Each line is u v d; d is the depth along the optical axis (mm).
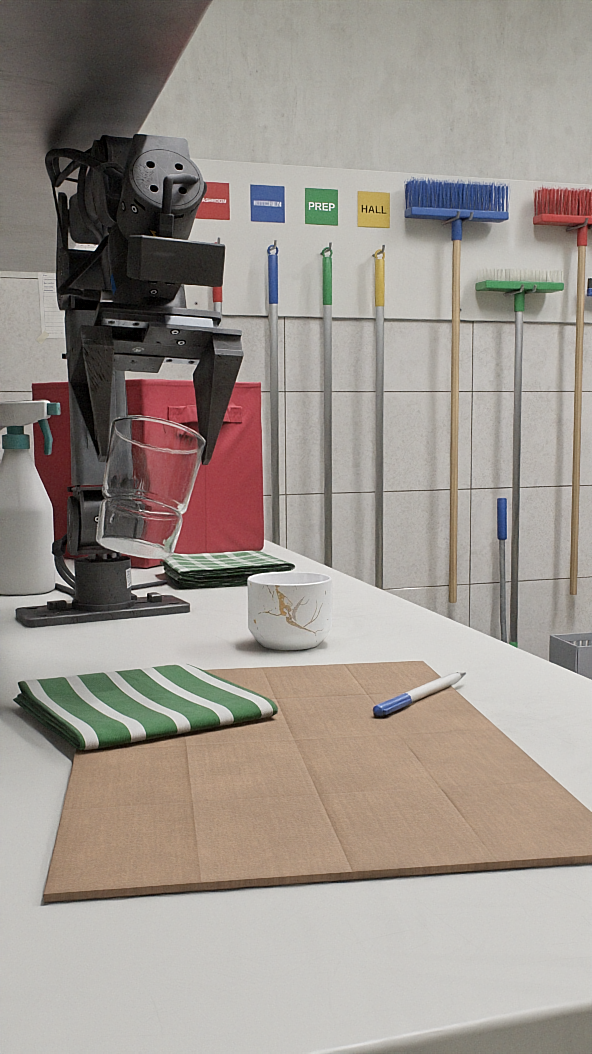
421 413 3129
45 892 490
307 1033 386
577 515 3239
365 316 3029
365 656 982
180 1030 388
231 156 2875
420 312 3079
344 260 2992
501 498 3052
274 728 742
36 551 1326
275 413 2917
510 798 605
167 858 526
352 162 2980
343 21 2927
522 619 3310
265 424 2988
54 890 492
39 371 2786
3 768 678
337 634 1082
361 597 1299
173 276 778
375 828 562
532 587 3308
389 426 3103
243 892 499
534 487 3273
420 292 3072
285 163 2922
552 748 710
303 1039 382
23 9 668
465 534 3217
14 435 1318
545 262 3183
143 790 622
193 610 1220
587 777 653
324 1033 386
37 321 2771
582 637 3152
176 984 419
